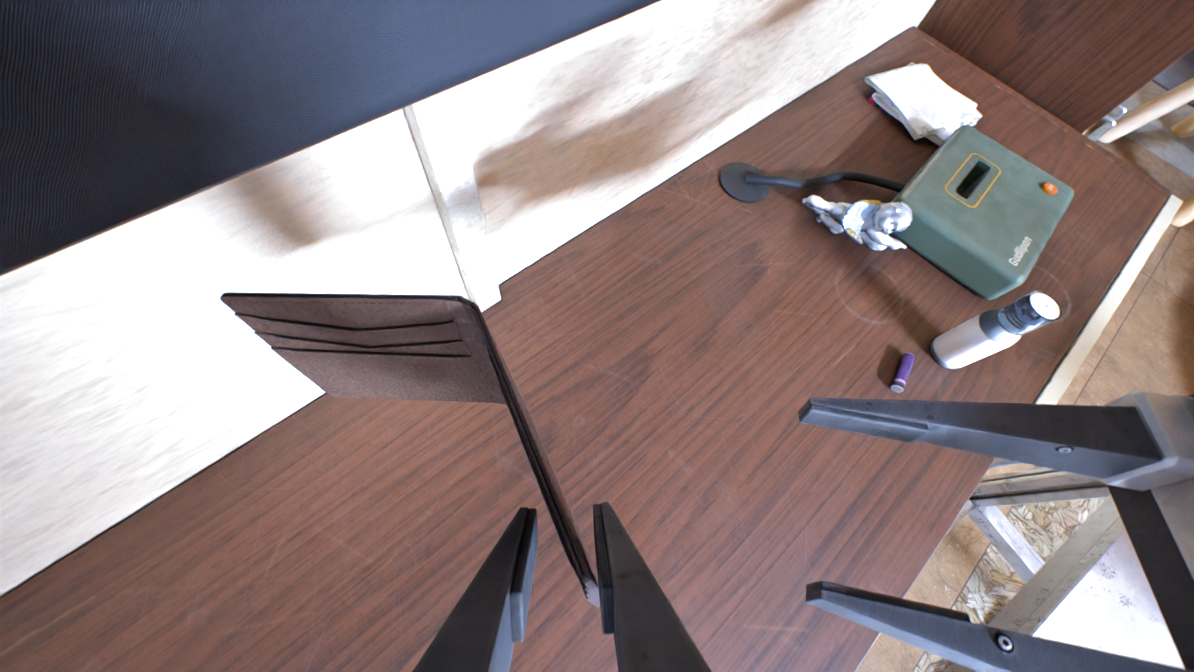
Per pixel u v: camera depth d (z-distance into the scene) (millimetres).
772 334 435
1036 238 466
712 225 485
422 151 246
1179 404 119
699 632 322
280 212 226
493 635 62
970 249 455
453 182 267
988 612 876
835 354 433
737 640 322
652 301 435
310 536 320
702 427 387
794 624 331
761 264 470
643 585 72
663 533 347
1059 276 511
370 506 332
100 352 217
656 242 467
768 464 380
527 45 136
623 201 477
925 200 471
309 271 265
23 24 70
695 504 359
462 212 291
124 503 303
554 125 316
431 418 364
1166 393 1148
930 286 483
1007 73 680
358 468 342
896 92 598
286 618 298
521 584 76
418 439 356
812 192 524
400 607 308
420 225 300
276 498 328
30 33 71
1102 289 510
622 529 92
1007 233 464
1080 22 598
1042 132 624
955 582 893
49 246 94
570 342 407
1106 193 583
